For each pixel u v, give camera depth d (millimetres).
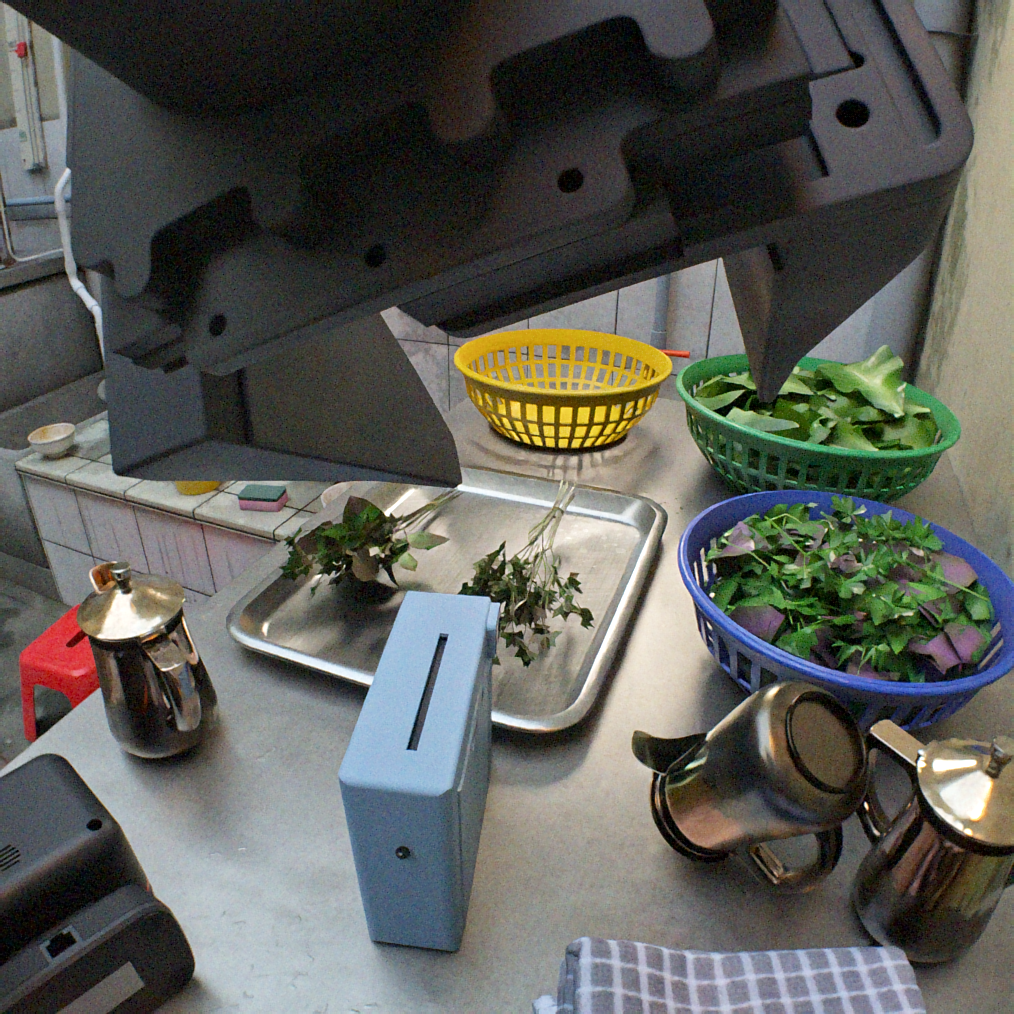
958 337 939
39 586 1835
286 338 74
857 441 635
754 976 250
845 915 329
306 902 341
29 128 1911
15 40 1799
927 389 1111
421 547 570
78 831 294
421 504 705
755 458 664
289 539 530
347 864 362
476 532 660
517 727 426
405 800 266
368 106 65
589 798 403
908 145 63
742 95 58
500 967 314
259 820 385
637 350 901
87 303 1964
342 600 568
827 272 83
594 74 63
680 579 597
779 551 498
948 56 967
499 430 845
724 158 68
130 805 387
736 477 688
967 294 912
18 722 1432
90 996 251
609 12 57
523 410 768
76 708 453
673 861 364
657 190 66
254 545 1396
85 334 2153
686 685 485
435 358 1776
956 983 289
